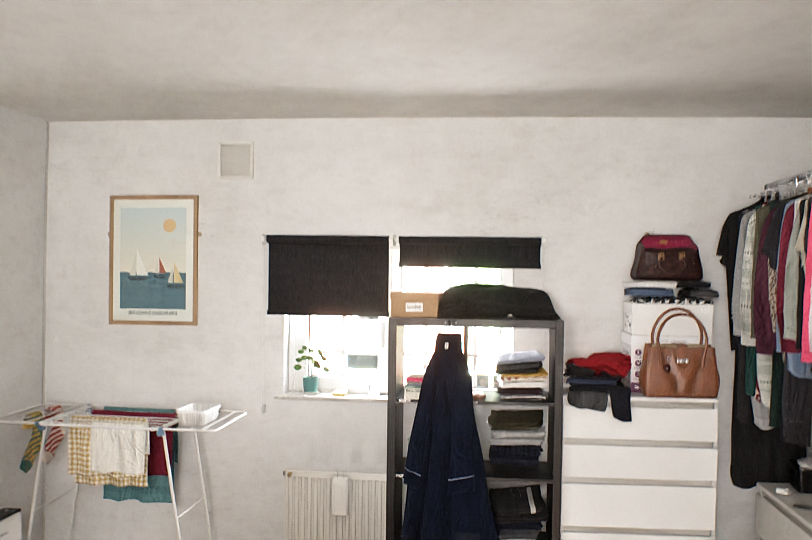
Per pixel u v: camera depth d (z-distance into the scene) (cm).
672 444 362.2
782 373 329.7
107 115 415.0
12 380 403.1
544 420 405.3
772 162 394.3
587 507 362.1
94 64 309.8
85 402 431.1
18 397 408.5
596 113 394.2
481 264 406.5
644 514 359.4
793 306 298.5
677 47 276.0
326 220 417.7
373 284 412.8
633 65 301.6
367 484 404.0
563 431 363.5
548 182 405.9
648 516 359.2
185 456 425.0
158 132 427.7
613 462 361.0
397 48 284.3
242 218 422.5
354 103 379.7
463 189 410.4
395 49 285.6
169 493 410.1
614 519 360.8
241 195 422.6
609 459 361.2
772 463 380.3
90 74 326.1
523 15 245.1
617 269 402.0
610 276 402.4
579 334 403.8
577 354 403.8
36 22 255.8
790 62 291.3
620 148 402.2
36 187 423.1
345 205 416.7
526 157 407.1
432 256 409.4
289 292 417.5
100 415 394.9
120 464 372.6
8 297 399.1
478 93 354.6
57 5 239.0
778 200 329.9
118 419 386.2
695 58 289.6
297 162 419.6
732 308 362.5
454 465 345.5
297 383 427.6
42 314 430.7
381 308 412.5
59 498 432.5
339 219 417.0
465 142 410.4
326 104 382.8
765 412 357.4
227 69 316.9
